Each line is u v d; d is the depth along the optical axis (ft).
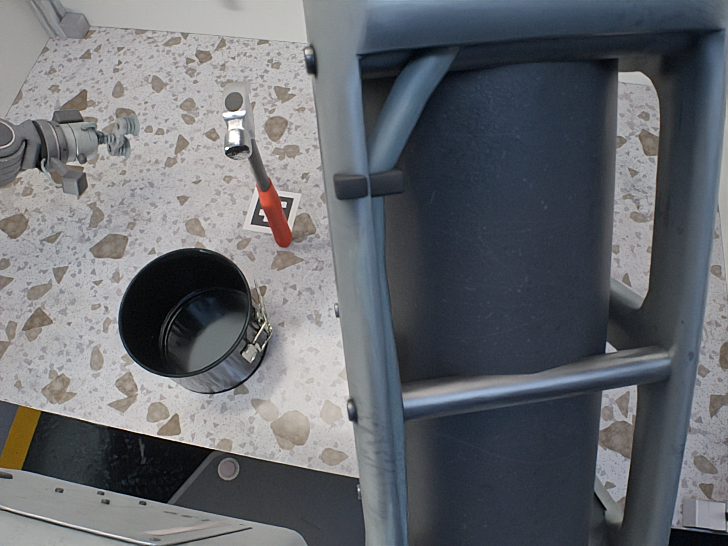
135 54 3.410
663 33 0.306
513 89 0.317
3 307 2.729
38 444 4.773
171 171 3.027
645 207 2.825
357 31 0.273
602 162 0.354
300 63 3.315
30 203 2.982
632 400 2.425
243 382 2.518
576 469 0.424
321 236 2.826
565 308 0.369
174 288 2.554
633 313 0.426
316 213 2.882
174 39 3.448
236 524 1.198
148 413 2.486
